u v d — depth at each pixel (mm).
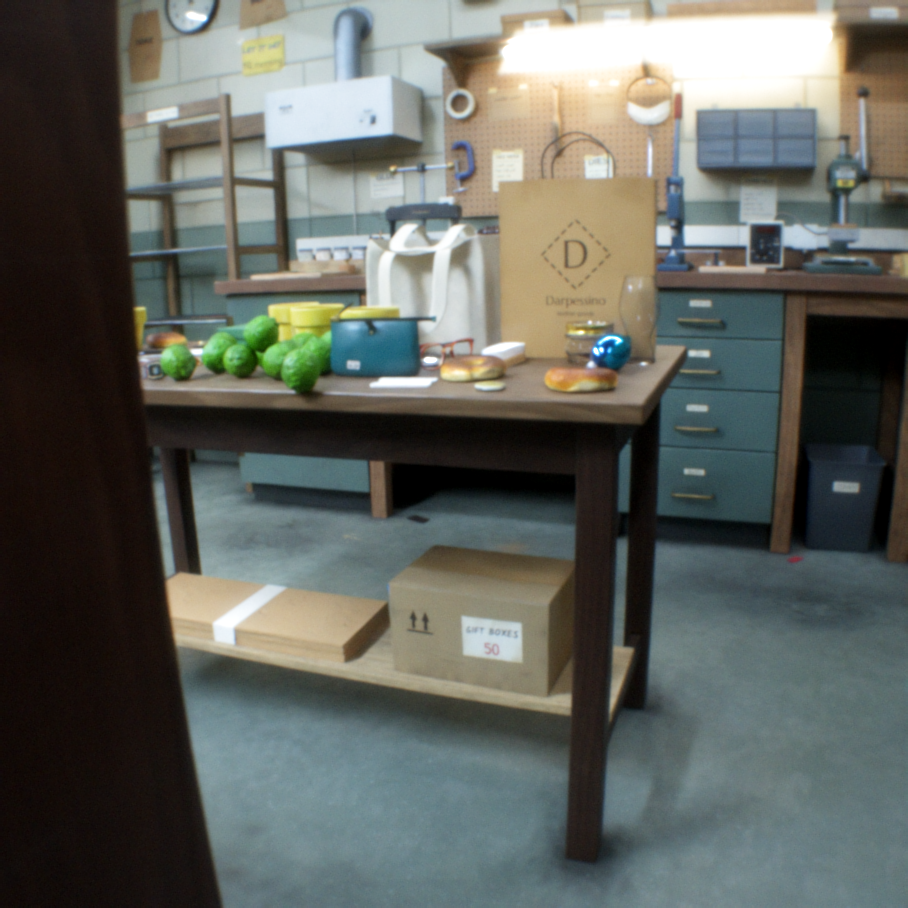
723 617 2144
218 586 1848
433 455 1207
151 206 3801
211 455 4027
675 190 2512
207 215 3700
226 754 1605
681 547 2669
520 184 1402
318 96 3046
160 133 3626
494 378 1230
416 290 1567
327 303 2936
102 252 274
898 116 2573
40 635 258
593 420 1046
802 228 2783
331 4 3234
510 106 3064
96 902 282
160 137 3631
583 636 1174
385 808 1435
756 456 2526
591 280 1409
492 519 3023
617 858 1279
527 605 1386
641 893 1195
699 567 2494
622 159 2968
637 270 1382
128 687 300
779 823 1327
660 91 2853
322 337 1386
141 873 308
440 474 3595
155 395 1293
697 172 2906
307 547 2789
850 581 2323
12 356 241
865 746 1521
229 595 1797
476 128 3135
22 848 249
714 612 2178
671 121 2868
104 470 284
